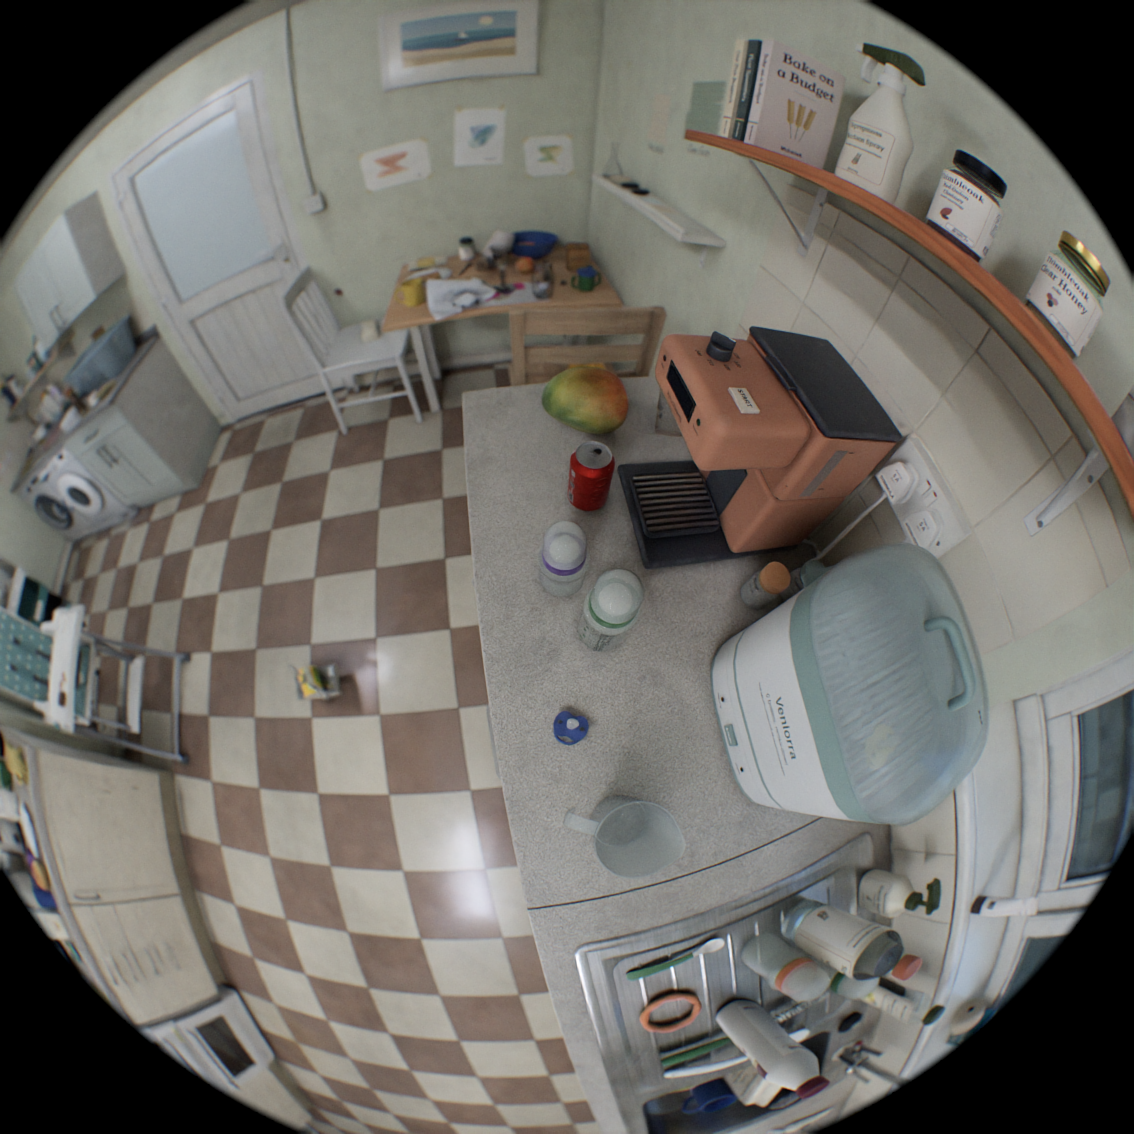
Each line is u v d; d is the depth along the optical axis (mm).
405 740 1255
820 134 223
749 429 346
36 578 1050
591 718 496
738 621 562
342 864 1003
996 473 245
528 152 1093
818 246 404
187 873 789
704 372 376
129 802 659
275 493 1731
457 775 1210
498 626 551
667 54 383
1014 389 189
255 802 1062
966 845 209
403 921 918
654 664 531
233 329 1459
